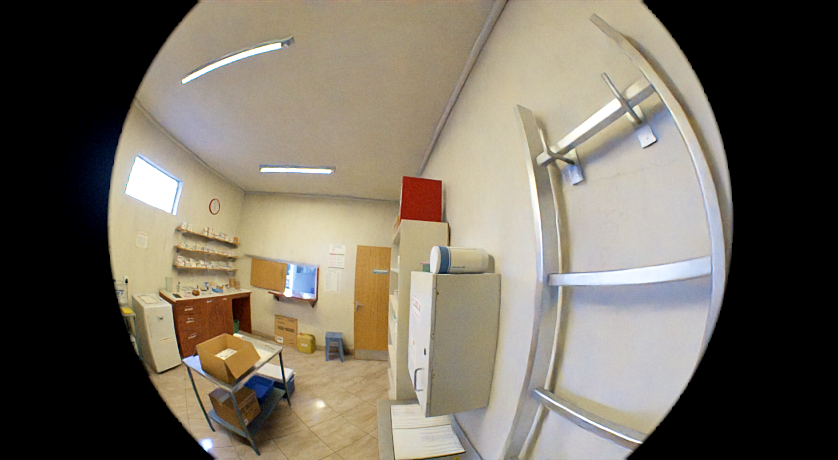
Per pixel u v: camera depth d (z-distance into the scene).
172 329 0.697
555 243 0.379
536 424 0.280
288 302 2.876
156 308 0.540
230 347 0.861
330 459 0.624
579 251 0.341
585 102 0.296
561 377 0.289
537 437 0.248
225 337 0.860
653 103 0.125
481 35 0.712
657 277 0.121
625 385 0.127
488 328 0.596
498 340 0.588
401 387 0.938
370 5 0.565
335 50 0.831
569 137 0.307
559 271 0.394
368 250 3.196
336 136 1.746
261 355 1.064
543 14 0.316
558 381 0.292
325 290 3.086
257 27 0.471
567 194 0.388
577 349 0.280
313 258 3.163
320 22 0.609
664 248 0.141
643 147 0.173
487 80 0.782
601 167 0.285
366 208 3.557
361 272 3.095
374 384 2.029
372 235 3.474
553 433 0.213
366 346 2.818
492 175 0.765
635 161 0.199
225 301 1.909
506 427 0.377
